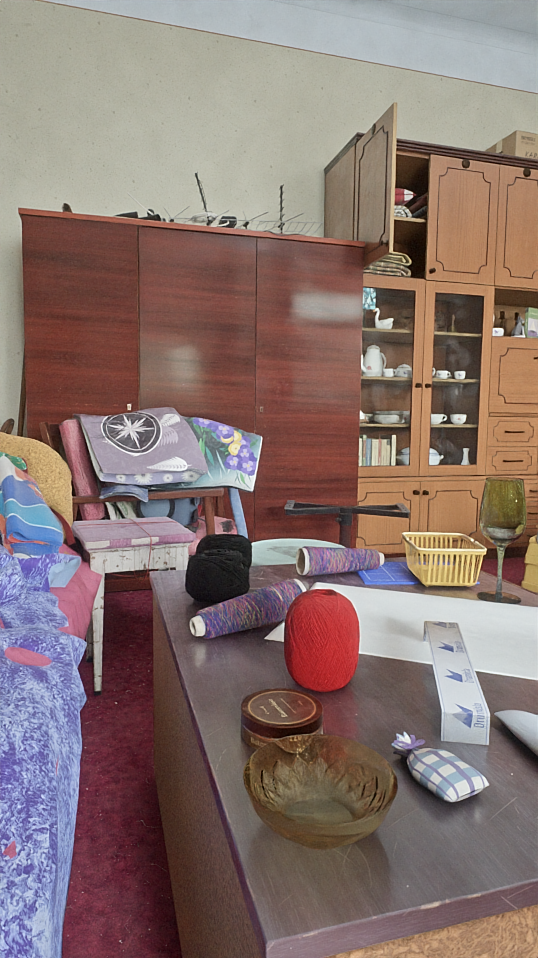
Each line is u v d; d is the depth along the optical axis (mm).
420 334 3225
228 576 1063
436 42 3561
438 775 536
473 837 487
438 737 640
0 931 434
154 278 2681
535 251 3367
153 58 3147
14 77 2982
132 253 2623
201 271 2733
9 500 1497
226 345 2796
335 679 724
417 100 3564
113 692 1772
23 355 3116
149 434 2112
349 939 403
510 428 3435
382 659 845
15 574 1191
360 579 1262
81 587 1489
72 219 2556
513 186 3291
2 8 2939
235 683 763
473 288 3285
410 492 3281
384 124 2717
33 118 3022
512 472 3468
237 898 498
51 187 3075
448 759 558
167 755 1044
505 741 633
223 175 3302
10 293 3071
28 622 1077
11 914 451
